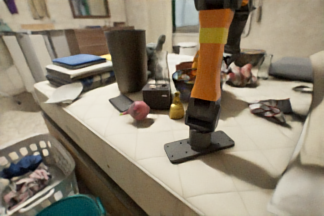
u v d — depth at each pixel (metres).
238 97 0.762
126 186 0.532
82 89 0.898
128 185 0.515
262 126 0.551
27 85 1.761
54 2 2.521
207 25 0.347
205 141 0.429
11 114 1.924
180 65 0.938
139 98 0.794
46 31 1.658
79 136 0.708
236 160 0.423
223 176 0.381
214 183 0.366
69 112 0.714
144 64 0.829
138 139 0.514
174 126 0.571
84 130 0.630
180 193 0.357
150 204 0.450
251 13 1.984
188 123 0.435
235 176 0.380
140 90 0.877
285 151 0.445
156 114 0.650
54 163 1.175
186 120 0.438
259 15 1.957
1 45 2.229
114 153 0.504
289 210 0.252
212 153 0.448
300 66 0.893
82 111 0.697
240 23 0.561
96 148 0.601
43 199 0.680
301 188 0.260
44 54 1.663
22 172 0.994
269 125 0.555
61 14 2.629
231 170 0.395
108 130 0.566
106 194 0.726
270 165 0.404
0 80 2.318
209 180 0.373
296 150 0.357
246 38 2.142
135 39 0.721
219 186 0.359
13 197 0.852
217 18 0.334
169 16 2.668
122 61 0.763
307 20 1.708
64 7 2.633
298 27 1.773
